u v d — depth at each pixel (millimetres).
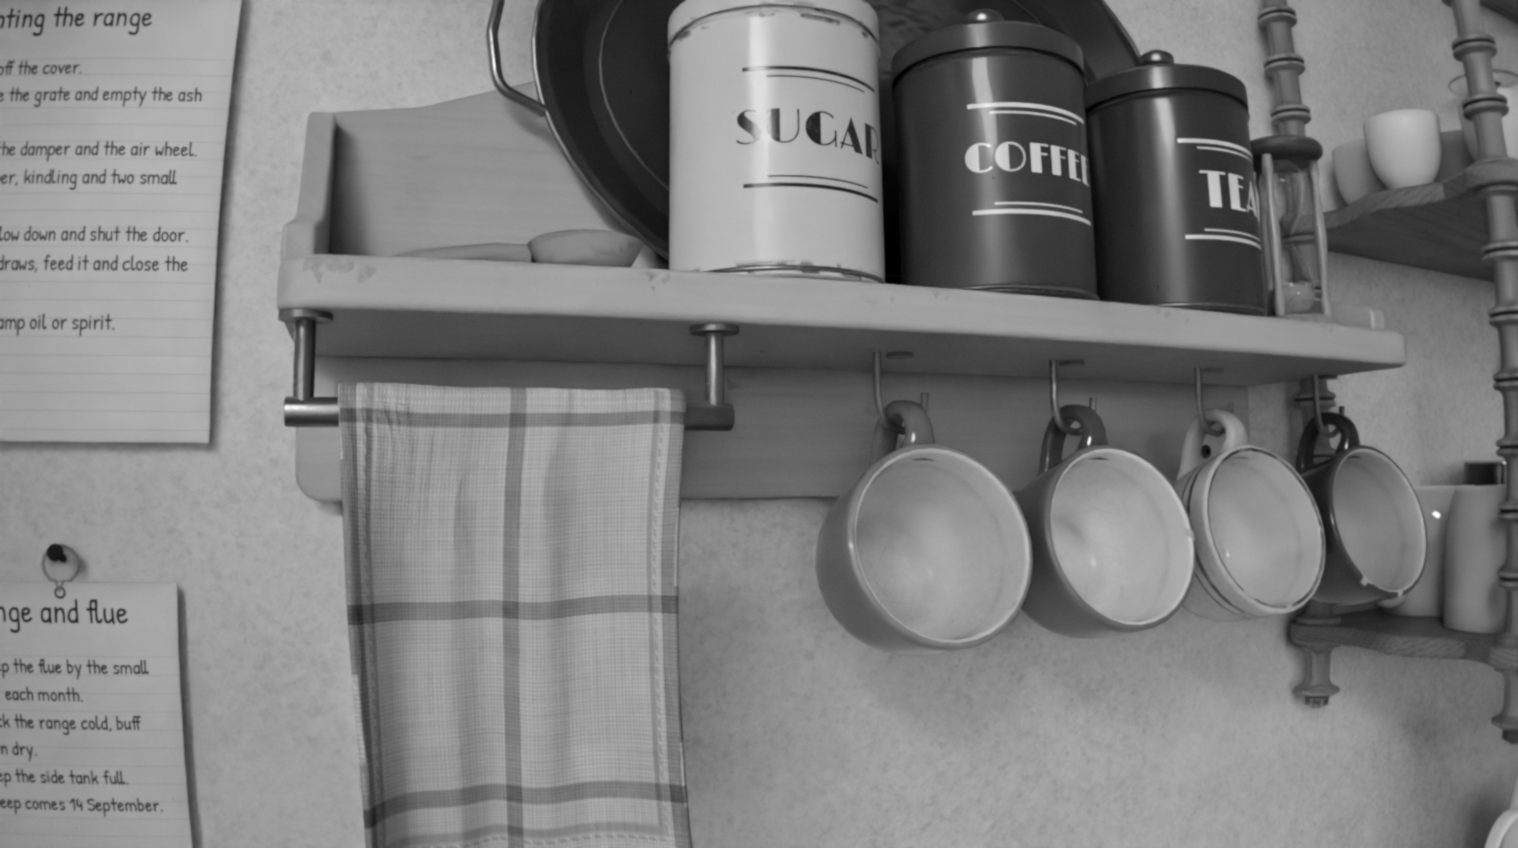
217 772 422
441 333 380
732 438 500
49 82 403
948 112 431
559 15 467
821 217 385
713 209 390
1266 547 525
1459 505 544
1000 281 419
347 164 444
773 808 512
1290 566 506
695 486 492
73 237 406
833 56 392
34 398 397
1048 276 419
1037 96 424
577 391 354
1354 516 566
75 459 409
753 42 387
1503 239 487
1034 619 468
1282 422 647
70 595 399
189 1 427
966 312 401
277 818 430
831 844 521
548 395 349
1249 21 663
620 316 355
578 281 349
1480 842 721
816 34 389
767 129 384
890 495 468
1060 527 509
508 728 344
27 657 390
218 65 431
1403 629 562
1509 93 515
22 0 398
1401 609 619
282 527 440
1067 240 424
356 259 325
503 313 342
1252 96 657
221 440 433
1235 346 450
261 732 431
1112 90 477
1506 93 516
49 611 395
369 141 448
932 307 395
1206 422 514
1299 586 490
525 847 341
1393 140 570
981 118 424
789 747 517
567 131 461
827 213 386
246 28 444
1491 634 514
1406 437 694
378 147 449
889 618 399
